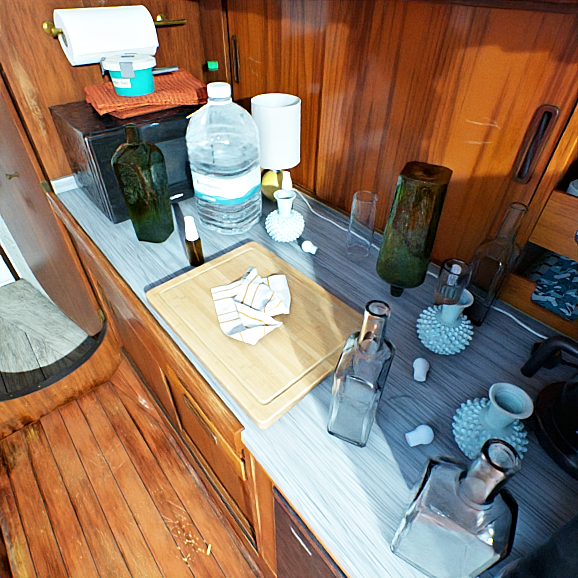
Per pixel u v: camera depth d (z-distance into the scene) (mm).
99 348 1593
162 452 1468
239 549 1229
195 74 1294
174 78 1103
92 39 951
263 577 1172
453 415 612
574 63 569
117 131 902
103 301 1460
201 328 720
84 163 982
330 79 927
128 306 838
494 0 608
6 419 1463
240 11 1088
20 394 1458
